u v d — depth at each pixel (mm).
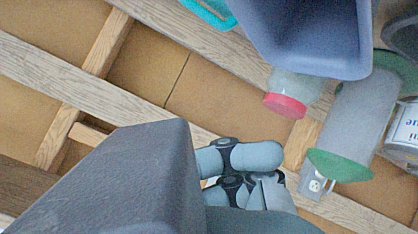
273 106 425
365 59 250
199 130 593
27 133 600
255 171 114
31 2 594
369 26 200
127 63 653
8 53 491
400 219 905
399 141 510
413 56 361
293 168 688
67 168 624
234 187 108
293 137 753
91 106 532
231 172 106
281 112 439
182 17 573
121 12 563
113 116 544
